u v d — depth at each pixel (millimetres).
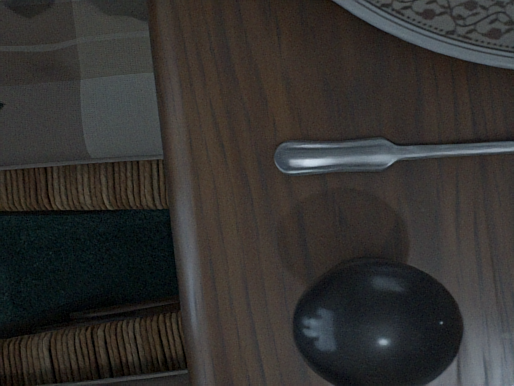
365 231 317
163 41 333
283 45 324
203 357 325
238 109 325
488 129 314
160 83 336
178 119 329
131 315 765
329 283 224
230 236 323
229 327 322
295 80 323
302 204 320
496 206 312
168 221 1095
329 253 318
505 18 297
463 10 298
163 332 621
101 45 572
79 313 897
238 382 320
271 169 322
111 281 1100
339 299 218
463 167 314
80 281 1105
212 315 323
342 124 320
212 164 325
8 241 1119
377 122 319
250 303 321
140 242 1098
